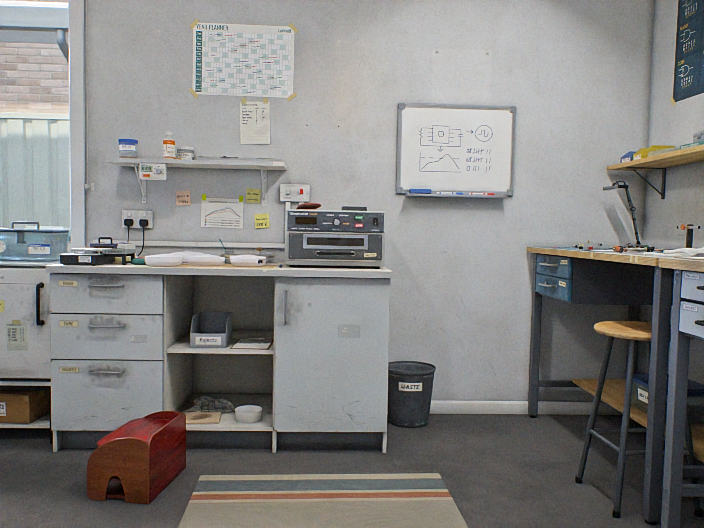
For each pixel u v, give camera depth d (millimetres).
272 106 3152
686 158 2681
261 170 3020
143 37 3102
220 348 2658
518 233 3249
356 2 3137
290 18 3128
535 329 3204
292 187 3160
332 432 2713
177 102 3130
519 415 3275
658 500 2053
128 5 3089
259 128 3155
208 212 3170
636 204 3268
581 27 3196
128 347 2582
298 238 2679
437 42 3168
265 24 3124
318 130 3170
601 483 2399
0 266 2681
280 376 2618
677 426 1930
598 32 3201
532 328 3217
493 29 3176
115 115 3120
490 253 3250
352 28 3145
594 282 2753
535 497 2260
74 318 2565
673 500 1945
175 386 2789
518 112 3209
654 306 2039
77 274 2554
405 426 3031
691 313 1839
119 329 2576
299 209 2870
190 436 2686
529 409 3242
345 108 3169
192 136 3144
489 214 3236
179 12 3102
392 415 3064
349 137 3179
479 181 3211
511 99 3203
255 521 2024
